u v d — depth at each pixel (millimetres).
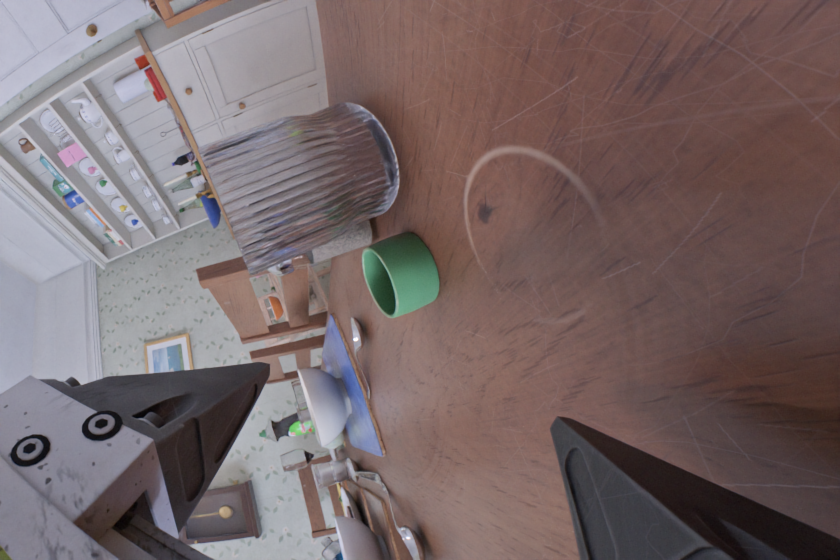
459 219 104
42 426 61
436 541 189
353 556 364
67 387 78
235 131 1514
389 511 354
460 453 143
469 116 76
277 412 1657
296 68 1243
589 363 52
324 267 1907
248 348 1908
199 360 2017
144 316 2361
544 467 72
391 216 168
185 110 1391
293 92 1342
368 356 317
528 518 80
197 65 1209
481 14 52
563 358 62
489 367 106
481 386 114
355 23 111
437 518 185
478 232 94
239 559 1354
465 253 107
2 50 1267
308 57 1196
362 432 424
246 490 1429
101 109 1551
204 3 878
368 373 335
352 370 395
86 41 1294
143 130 1881
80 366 2410
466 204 96
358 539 388
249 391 95
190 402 76
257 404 1729
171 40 1128
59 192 1995
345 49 132
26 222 2411
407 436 239
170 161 2108
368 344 306
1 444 57
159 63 1186
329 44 144
